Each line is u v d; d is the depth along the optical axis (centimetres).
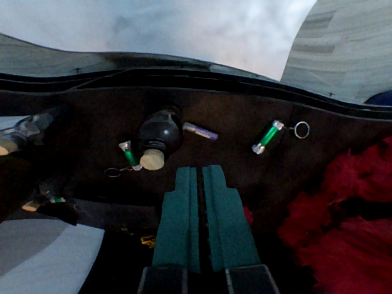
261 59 19.0
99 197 26.3
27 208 15.9
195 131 20.1
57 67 65.1
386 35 63.0
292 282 34.3
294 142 22.9
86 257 36.5
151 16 15.1
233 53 18.7
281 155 24.2
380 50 66.1
